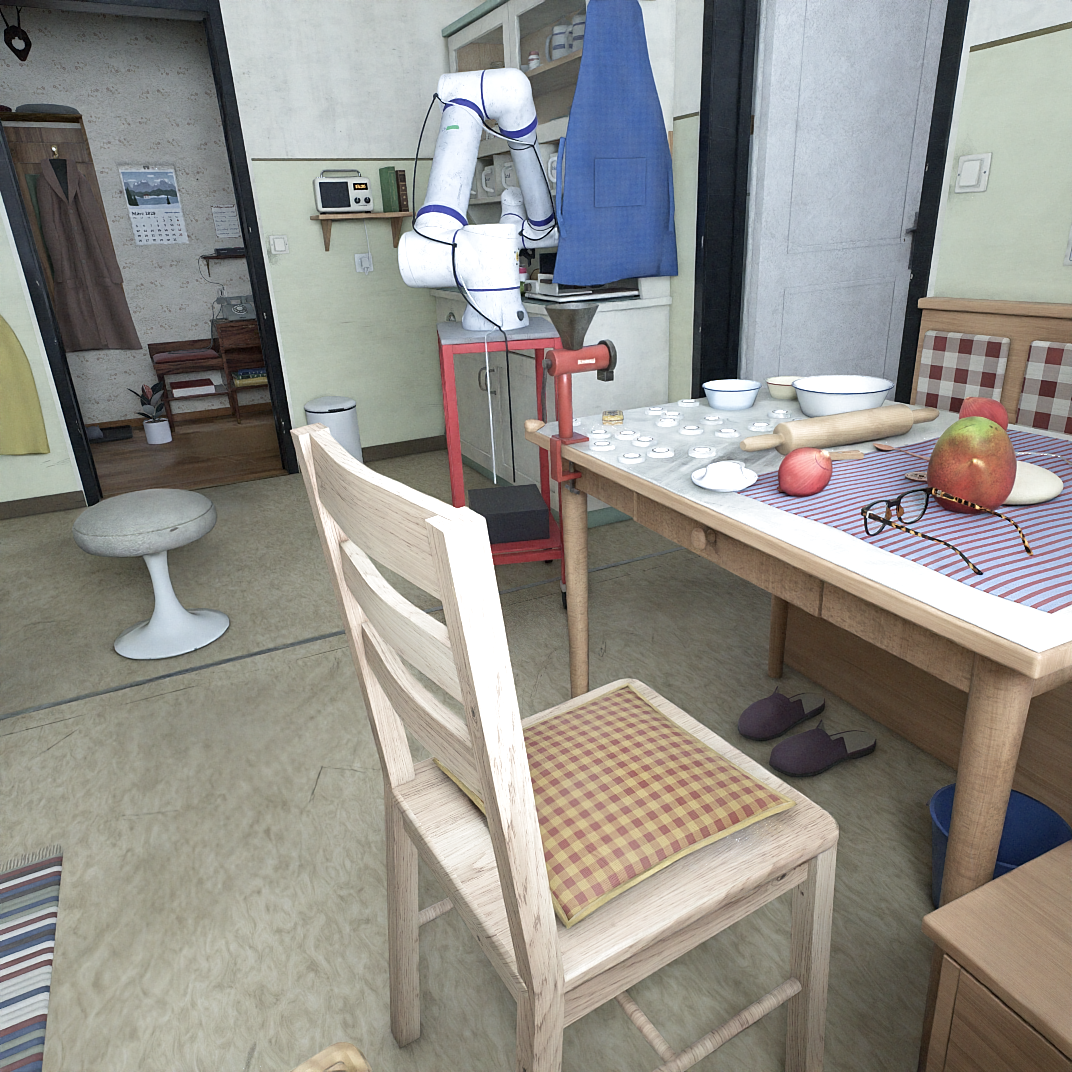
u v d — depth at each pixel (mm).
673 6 2709
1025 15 1757
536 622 2490
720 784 1004
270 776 1845
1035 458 1296
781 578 1134
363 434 4267
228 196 5197
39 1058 1245
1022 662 763
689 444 1477
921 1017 1241
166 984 1353
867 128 2929
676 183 2885
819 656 2070
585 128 2627
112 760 1934
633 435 1526
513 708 662
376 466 4222
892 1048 1198
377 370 4195
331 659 2333
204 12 3429
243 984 1344
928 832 1595
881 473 1262
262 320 3895
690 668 2198
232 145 3608
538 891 742
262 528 3403
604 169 2698
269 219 3760
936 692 1764
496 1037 1235
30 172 4716
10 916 1501
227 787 1816
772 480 1252
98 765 1918
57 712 2143
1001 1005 815
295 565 3007
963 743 907
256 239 3753
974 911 888
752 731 1877
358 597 888
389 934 1189
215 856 1619
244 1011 1299
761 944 1368
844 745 1784
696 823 947
